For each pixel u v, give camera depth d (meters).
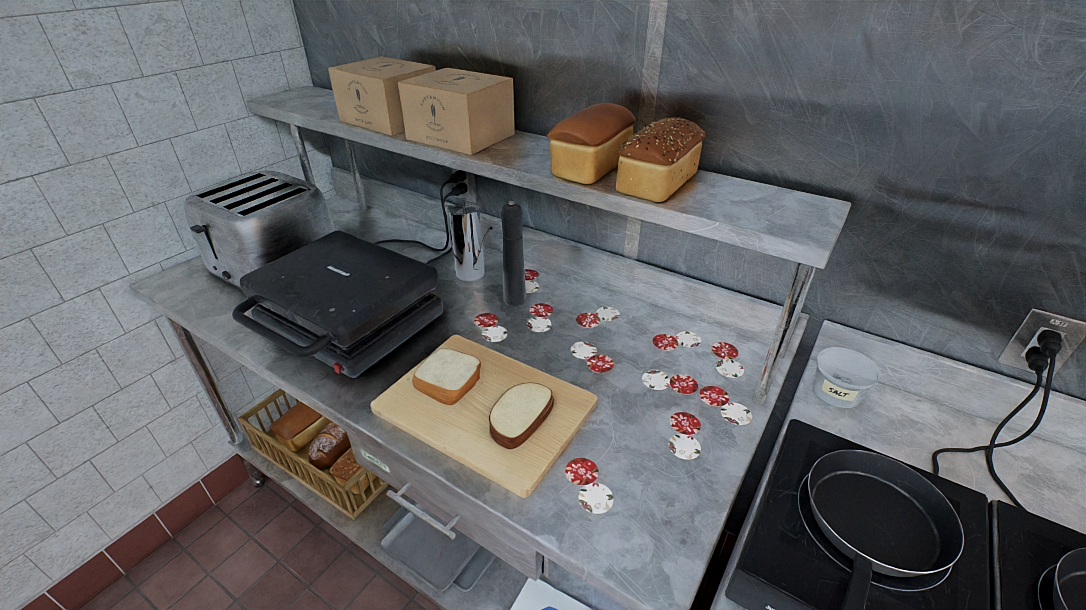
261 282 1.181
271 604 1.651
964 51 0.821
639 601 0.775
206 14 1.405
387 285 1.172
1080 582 0.719
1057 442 1.003
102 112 1.290
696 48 1.030
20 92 1.159
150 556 1.775
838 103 0.946
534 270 1.501
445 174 1.586
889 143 0.934
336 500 1.655
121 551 1.688
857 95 0.924
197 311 1.346
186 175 1.493
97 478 1.560
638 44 1.087
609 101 1.183
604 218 1.348
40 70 1.174
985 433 1.027
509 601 1.416
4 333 1.272
